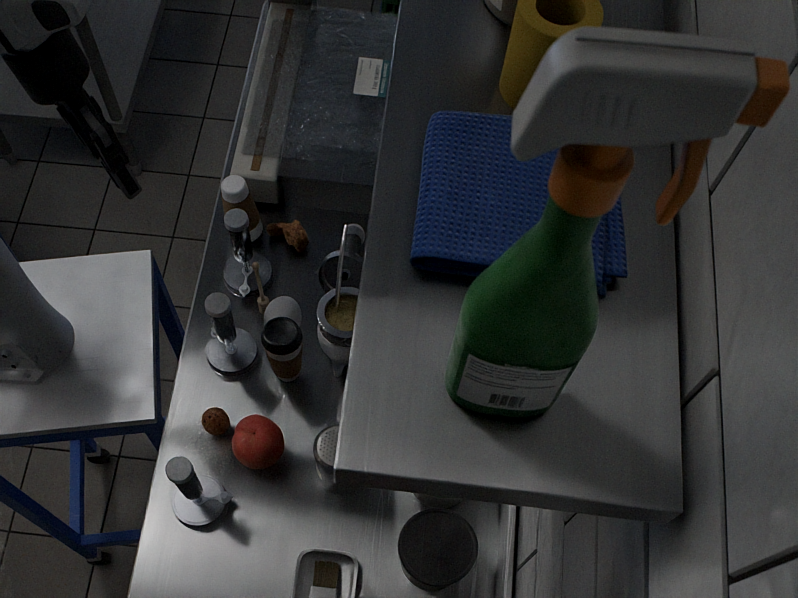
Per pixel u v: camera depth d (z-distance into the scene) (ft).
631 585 1.618
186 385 3.304
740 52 0.672
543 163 1.511
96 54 5.880
